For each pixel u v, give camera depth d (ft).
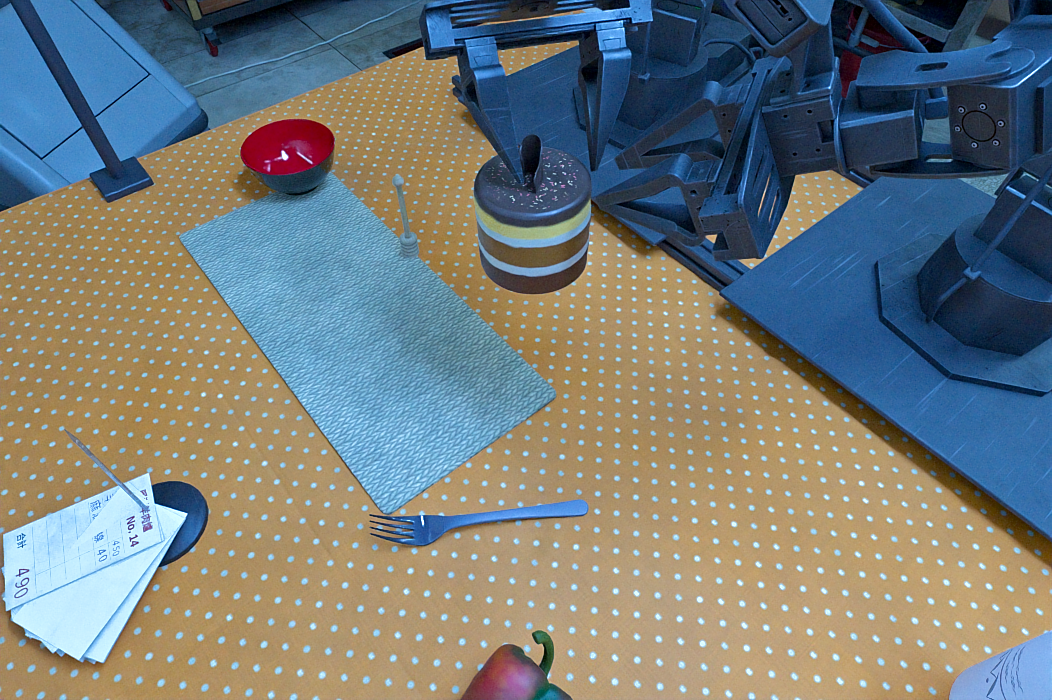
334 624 1.790
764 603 1.830
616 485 2.042
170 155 3.018
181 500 1.965
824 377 2.292
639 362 2.326
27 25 2.331
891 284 2.355
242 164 2.982
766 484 2.047
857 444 2.133
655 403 2.224
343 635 1.773
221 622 1.791
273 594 1.837
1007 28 1.084
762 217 1.176
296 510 1.986
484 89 1.391
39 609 1.733
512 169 1.515
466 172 2.957
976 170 1.110
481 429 2.145
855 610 1.820
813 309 2.321
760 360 2.335
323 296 2.488
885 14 1.091
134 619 1.794
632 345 2.372
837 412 2.206
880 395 2.105
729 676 1.718
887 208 2.646
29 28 2.339
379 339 2.366
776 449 2.121
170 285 2.534
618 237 2.709
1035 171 1.949
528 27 1.411
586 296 2.513
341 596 1.834
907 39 1.128
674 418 2.189
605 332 2.407
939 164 1.159
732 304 2.353
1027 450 1.988
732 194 1.144
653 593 1.844
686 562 1.898
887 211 2.635
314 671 1.719
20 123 3.442
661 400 2.231
